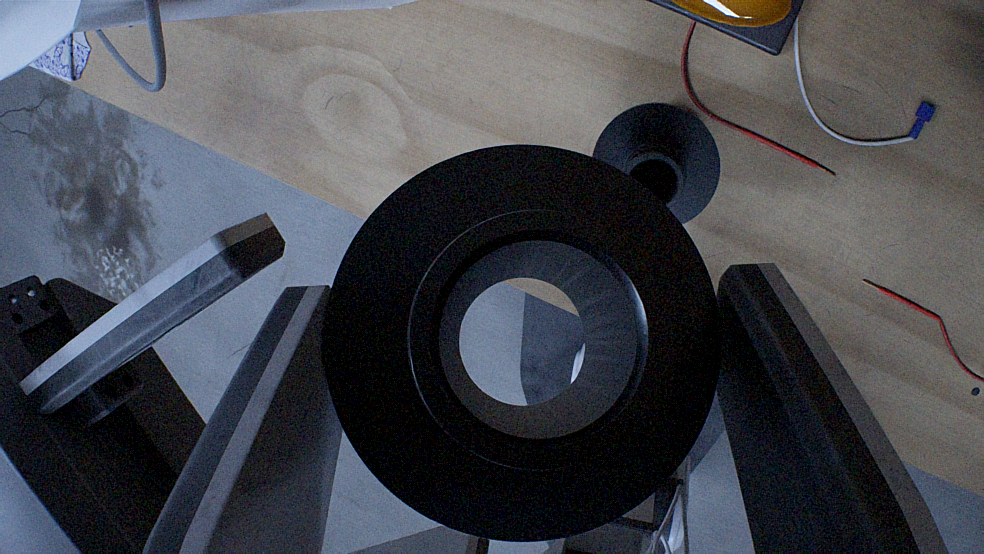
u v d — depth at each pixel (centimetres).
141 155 156.1
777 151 33.4
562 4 33.6
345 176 41.1
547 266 8.2
